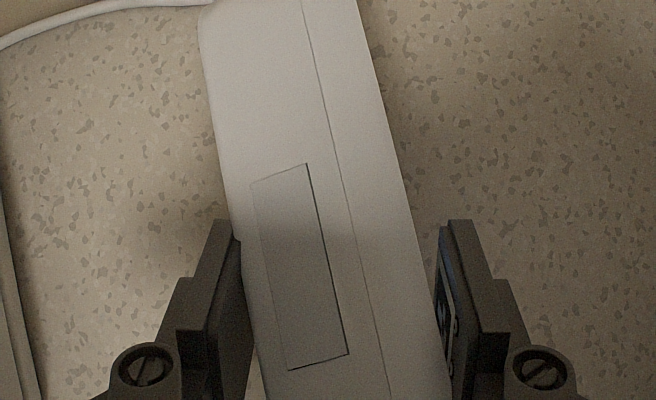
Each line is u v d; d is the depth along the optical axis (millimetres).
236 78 134
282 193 126
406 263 121
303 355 121
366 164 125
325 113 126
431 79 200
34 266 195
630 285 184
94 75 207
